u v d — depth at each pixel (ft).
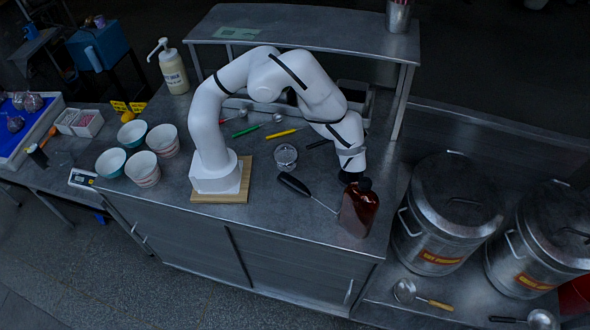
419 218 3.130
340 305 4.581
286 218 3.086
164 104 4.256
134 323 5.602
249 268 4.493
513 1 10.012
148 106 4.294
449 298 3.600
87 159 4.626
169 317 5.585
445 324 4.430
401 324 4.564
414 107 3.694
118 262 6.303
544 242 2.612
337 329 5.088
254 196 3.265
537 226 2.696
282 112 3.770
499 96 7.269
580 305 3.409
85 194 4.517
